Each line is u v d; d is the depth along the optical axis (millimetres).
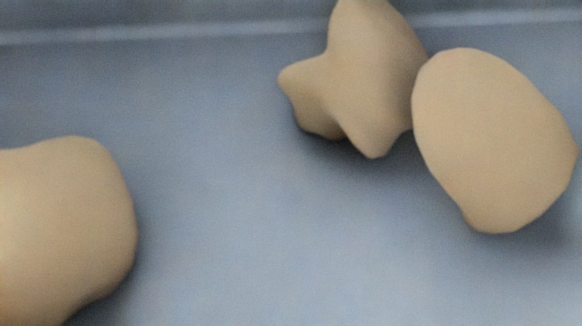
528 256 459
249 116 512
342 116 459
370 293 449
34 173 409
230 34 547
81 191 416
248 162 494
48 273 401
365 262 458
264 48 540
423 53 510
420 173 488
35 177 408
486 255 460
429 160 432
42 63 536
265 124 508
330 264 458
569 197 479
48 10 537
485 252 461
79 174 419
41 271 398
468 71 428
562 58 533
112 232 429
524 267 456
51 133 507
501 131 425
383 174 488
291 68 471
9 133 507
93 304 447
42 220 400
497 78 429
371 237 467
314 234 468
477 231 462
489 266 456
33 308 404
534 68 529
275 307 445
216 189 484
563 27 547
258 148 499
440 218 472
